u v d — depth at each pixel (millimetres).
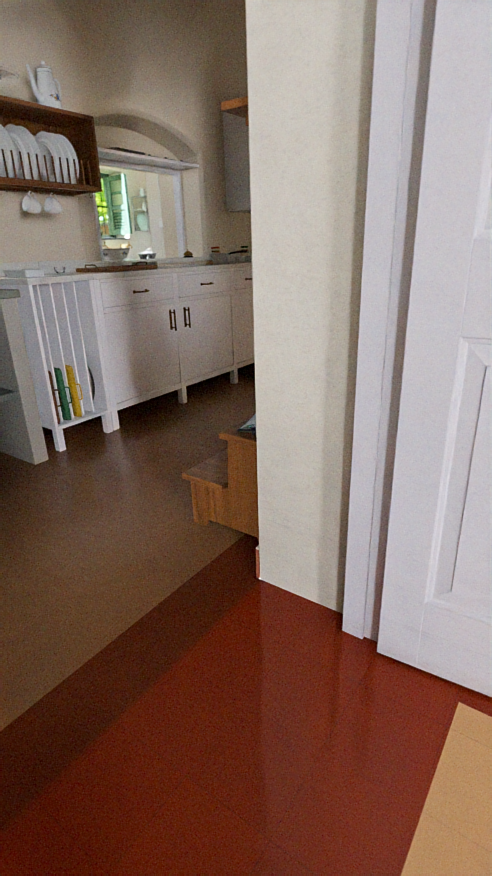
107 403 2818
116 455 2545
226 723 1083
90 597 1496
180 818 904
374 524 1175
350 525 1203
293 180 1069
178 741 1046
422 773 966
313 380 1203
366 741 1033
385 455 1099
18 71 2528
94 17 2808
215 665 1235
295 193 1076
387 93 856
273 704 1124
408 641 1179
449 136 798
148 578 1574
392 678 1180
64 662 1260
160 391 3164
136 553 1707
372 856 838
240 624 1367
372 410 1069
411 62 831
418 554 1086
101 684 1192
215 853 850
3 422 2516
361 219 1011
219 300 3484
